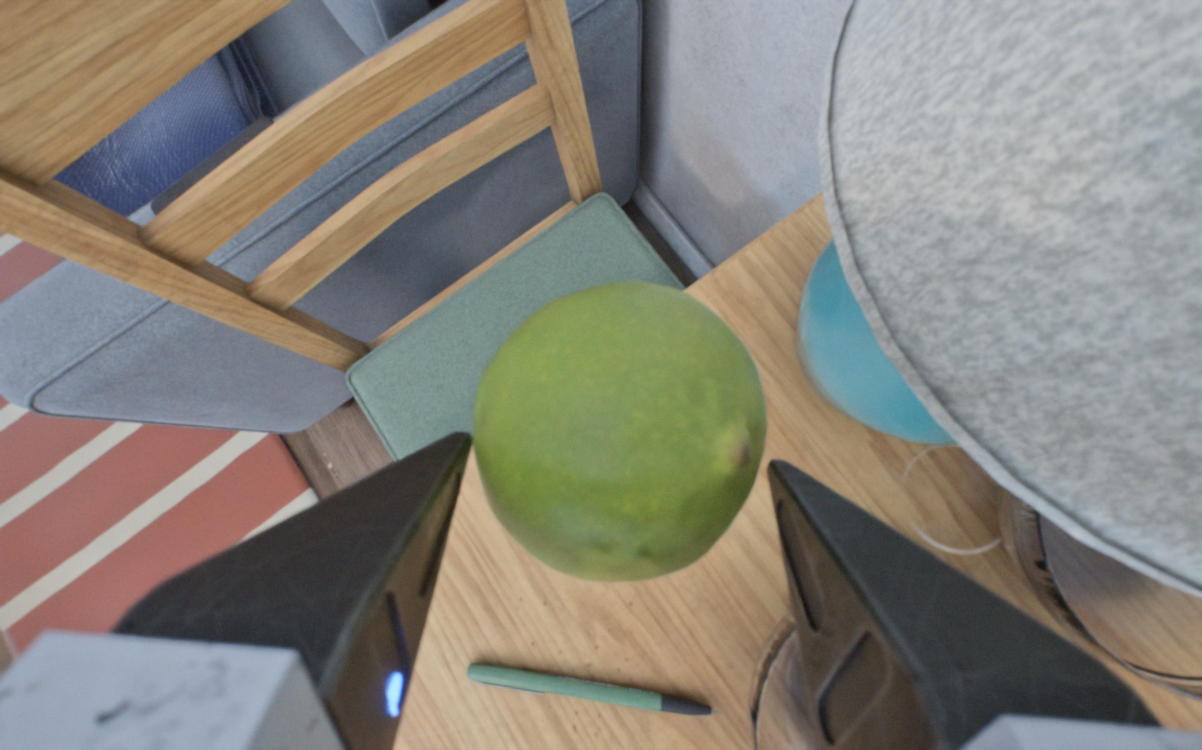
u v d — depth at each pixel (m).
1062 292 0.077
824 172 0.123
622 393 0.077
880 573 0.075
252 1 0.314
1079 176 0.070
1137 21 0.060
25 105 0.283
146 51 0.300
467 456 0.106
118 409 0.604
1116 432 0.082
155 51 0.303
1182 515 0.085
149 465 1.112
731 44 0.556
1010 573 0.285
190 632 0.056
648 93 0.791
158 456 1.114
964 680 0.058
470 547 0.311
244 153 0.383
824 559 0.081
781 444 0.307
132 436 1.127
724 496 0.083
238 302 0.460
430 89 0.425
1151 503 0.087
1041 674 0.060
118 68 0.297
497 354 0.101
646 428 0.076
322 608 0.060
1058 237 0.075
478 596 0.305
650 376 0.078
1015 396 0.093
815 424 0.308
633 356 0.080
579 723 0.289
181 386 0.637
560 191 0.796
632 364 0.079
